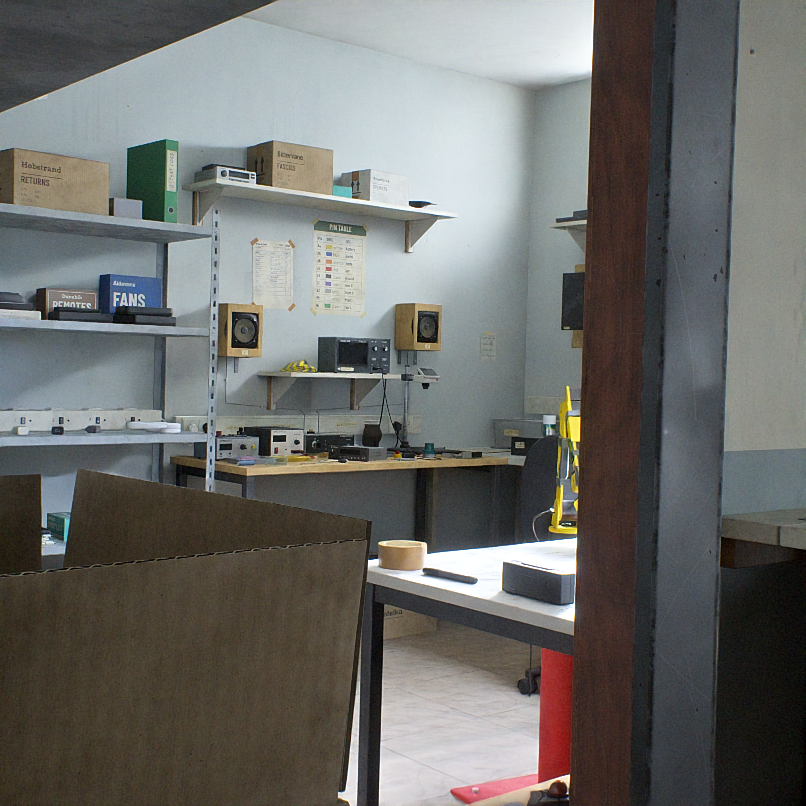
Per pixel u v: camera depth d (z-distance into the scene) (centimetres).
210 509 55.2
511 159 601.7
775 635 192.3
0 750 35.7
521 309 610.3
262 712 42.3
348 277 536.8
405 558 238.5
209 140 488.0
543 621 200.0
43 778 36.8
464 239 582.6
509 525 610.2
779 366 190.4
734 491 183.6
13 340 437.7
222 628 40.5
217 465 449.1
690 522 38.4
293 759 43.6
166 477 480.6
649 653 37.4
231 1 59.9
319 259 526.0
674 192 37.2
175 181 434.0
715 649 39.5
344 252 534.8
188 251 483.5
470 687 427.7
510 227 603.0
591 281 177.8
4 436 393.6
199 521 55.8
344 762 46.3
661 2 41.4
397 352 557.3
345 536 47.4
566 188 592.4
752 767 189.3
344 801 46.0
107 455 463.5
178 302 481.3
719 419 39.2
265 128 505.5
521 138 605.8
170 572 38.7
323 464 458.7
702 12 37.8
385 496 555.7
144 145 442.0
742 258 182.8
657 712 37.6
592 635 177.1
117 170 462.1
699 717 39.0
